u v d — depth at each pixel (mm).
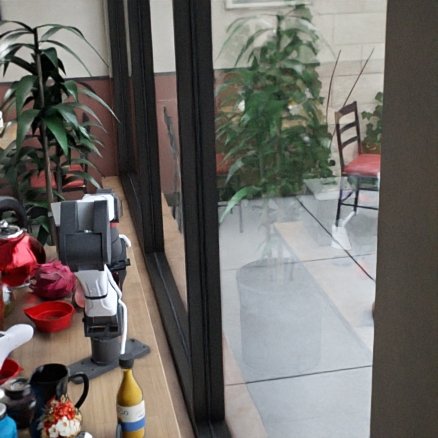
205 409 2765
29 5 5367
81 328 1932
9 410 1528
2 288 1814
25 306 2056
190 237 2541
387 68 783
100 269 1542
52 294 2059
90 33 5507
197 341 2671
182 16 2308
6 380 1648
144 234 4214
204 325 2649
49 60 3129
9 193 5761
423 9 694
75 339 1881
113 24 5378
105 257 1510
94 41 5531
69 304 1975
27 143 5669
